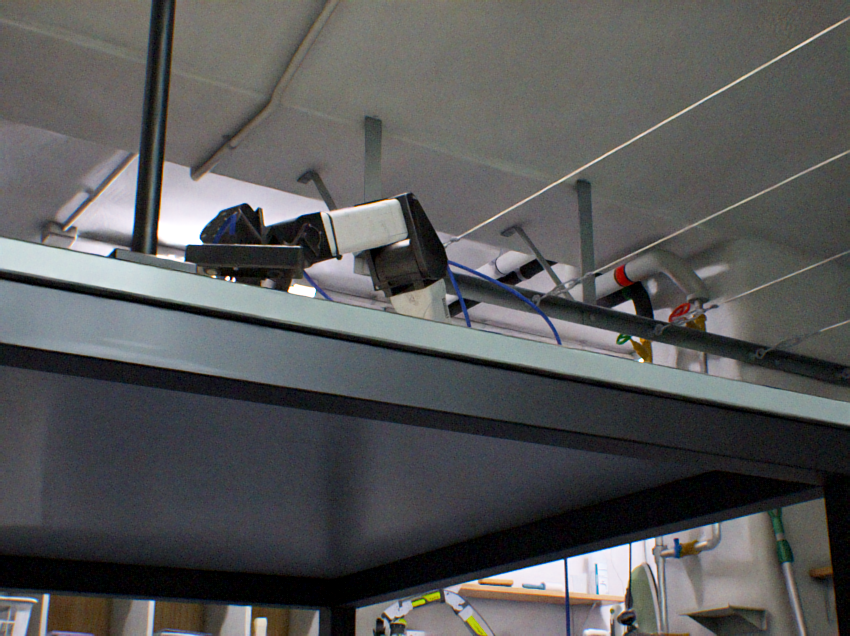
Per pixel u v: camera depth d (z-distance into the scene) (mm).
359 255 2690
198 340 896
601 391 1083
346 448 1283
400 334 977
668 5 2750
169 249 4058
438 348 993
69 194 3693
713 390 1141
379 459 1329
